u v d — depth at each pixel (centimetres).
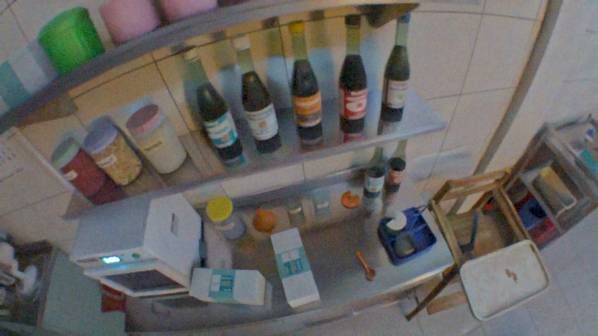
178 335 71.9
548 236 123.2
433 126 56.0
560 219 99.8
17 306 64.6
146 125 45.2
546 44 58.4
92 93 48.2
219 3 37.4
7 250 63.5
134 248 50.0
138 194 51.3
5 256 61.5
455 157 107.1
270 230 87.1
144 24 31.6
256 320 67.3
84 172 49.9
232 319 67.7
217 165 55.9
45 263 81.3
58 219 77.3
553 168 114.0
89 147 43.7
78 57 30.0
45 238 84.3
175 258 63.4
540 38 60.0
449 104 79.9
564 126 115.8
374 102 64.8
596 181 66.3
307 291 63.4
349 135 57.5
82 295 97.4
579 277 113.8
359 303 77.2
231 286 65.7
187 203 81.9
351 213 88.0
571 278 115.8
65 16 24.9
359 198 90.9
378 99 65.6
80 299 94.8
